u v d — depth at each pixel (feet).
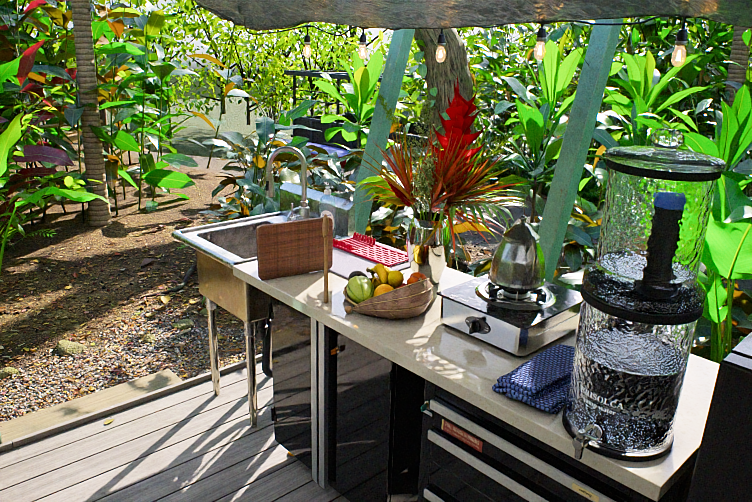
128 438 8.899
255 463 8.475
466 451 5.637
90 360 12.240
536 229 12.642
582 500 4.831
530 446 5.141
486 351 5.830
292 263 7.546
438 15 8.556
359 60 19.296
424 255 7.210
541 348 5.918
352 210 9.154
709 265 7.575
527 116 12.212
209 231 9.440
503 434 5.326
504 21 8.227
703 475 3.884
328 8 9.354
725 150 10.657
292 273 7.586
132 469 8.245
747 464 3.662
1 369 11.670
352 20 10.271
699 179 3.703
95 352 12.538
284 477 8.215
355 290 6.675
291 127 15.361
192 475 8.183
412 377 6.622
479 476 5.646
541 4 7.252
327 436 7.502
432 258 7.216
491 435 5.331
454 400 5.718
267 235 7.274
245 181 15.808
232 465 8.433
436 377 5.443
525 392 4.906
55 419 9.760
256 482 8.099
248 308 8.484
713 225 7.496
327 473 7.673
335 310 6.642
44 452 8.506
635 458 4.258
